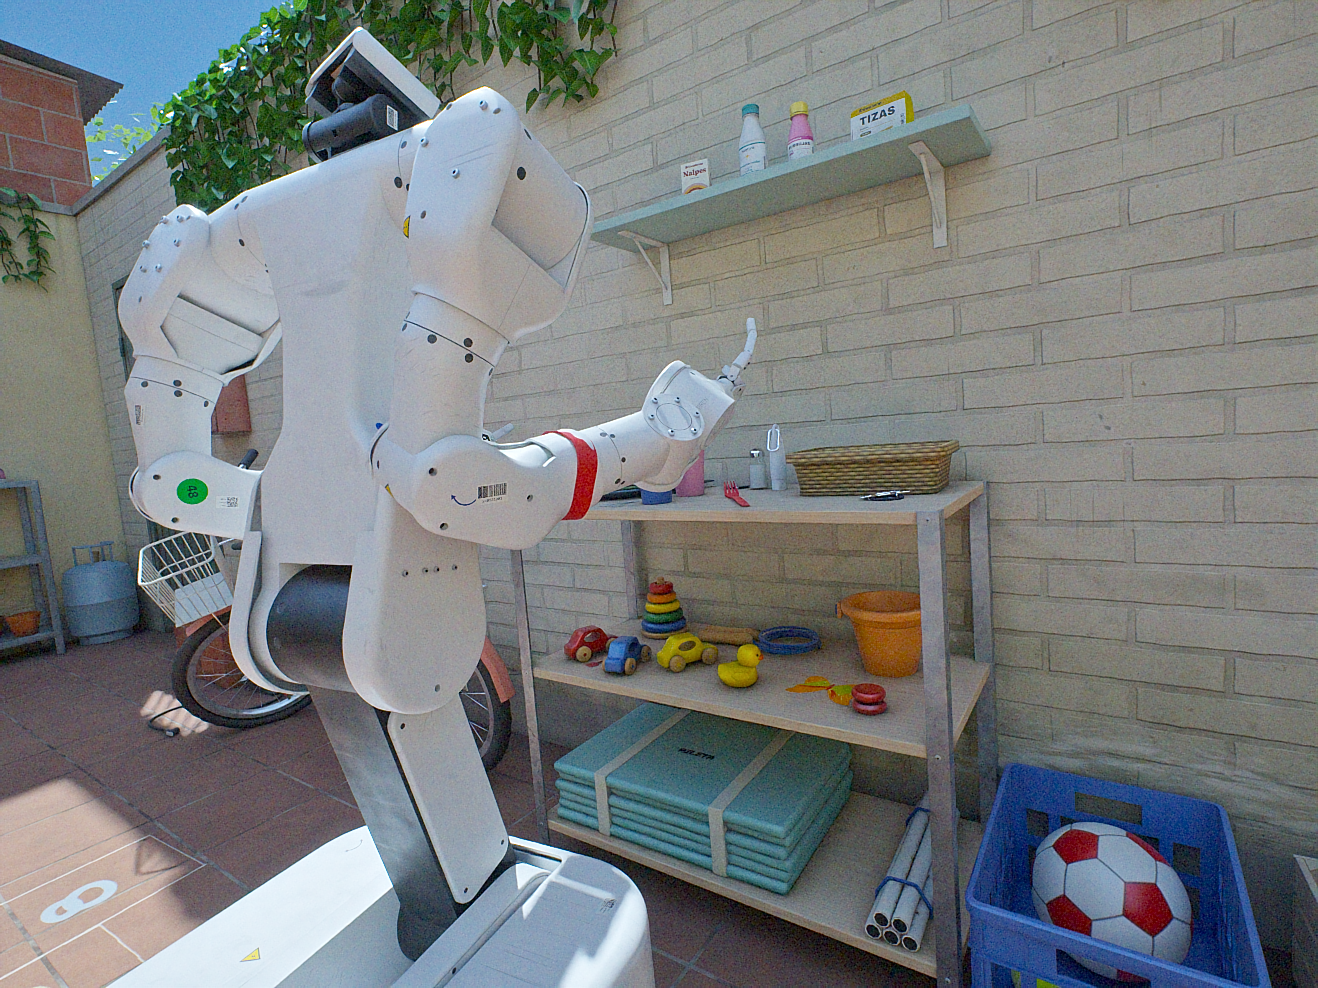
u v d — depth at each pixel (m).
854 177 1.229
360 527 0.632
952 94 1.196
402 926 0.800
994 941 0.898
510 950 0.702
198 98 2.633
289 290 0.682
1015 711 1.257
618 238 1.496
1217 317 1.026
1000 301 1.191
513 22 1.679
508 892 0.773
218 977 0.696
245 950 0.732
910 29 1.223
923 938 1.028
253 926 0.769
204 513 0.760
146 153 3.100
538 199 0.571
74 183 3.906
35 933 1.343
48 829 1.738
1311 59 0.936
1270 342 0.995
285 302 0.685
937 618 0.910
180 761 2.082
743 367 0.933
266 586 0.696
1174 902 0.970
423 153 0.562
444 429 0.565
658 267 1.594
